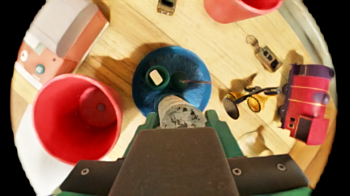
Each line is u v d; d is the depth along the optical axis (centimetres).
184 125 13.4
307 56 29.2
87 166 6.8
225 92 27.3
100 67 23.1
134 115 25.3
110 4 21.5
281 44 27.5
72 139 18.8
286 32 27.2
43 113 15.4
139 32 23.1
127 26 22.6
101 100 23.2
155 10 22.8
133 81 22.7
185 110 13.4
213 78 26.4
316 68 20.7
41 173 35.9
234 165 6.2
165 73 22.5
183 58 24.2
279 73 28.6
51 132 16.4
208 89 25.2
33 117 13.9
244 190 5.1
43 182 36.4
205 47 25.2
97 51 22.5
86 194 5.5
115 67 23.4
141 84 23.8
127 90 24.4
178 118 13.2
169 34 23.9
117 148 25.9
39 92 13.6
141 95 24.1
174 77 22.9
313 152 27.4
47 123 16.1
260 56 25.6
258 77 27.9
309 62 29.5
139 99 23.9
